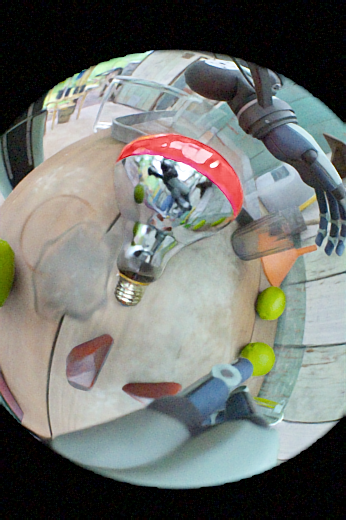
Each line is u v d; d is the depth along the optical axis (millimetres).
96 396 83
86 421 60
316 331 201
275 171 370
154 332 136
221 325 186
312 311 237
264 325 259
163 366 130
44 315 82
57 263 98
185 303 162
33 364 57
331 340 149
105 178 138
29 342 63
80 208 118
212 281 193
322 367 131
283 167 333
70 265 105
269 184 377
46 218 95
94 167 131
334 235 83
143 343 128
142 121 187
